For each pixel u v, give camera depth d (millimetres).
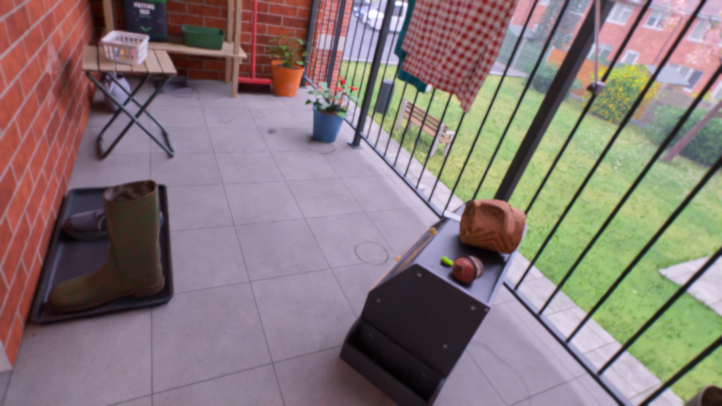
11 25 994
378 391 996
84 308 1024
